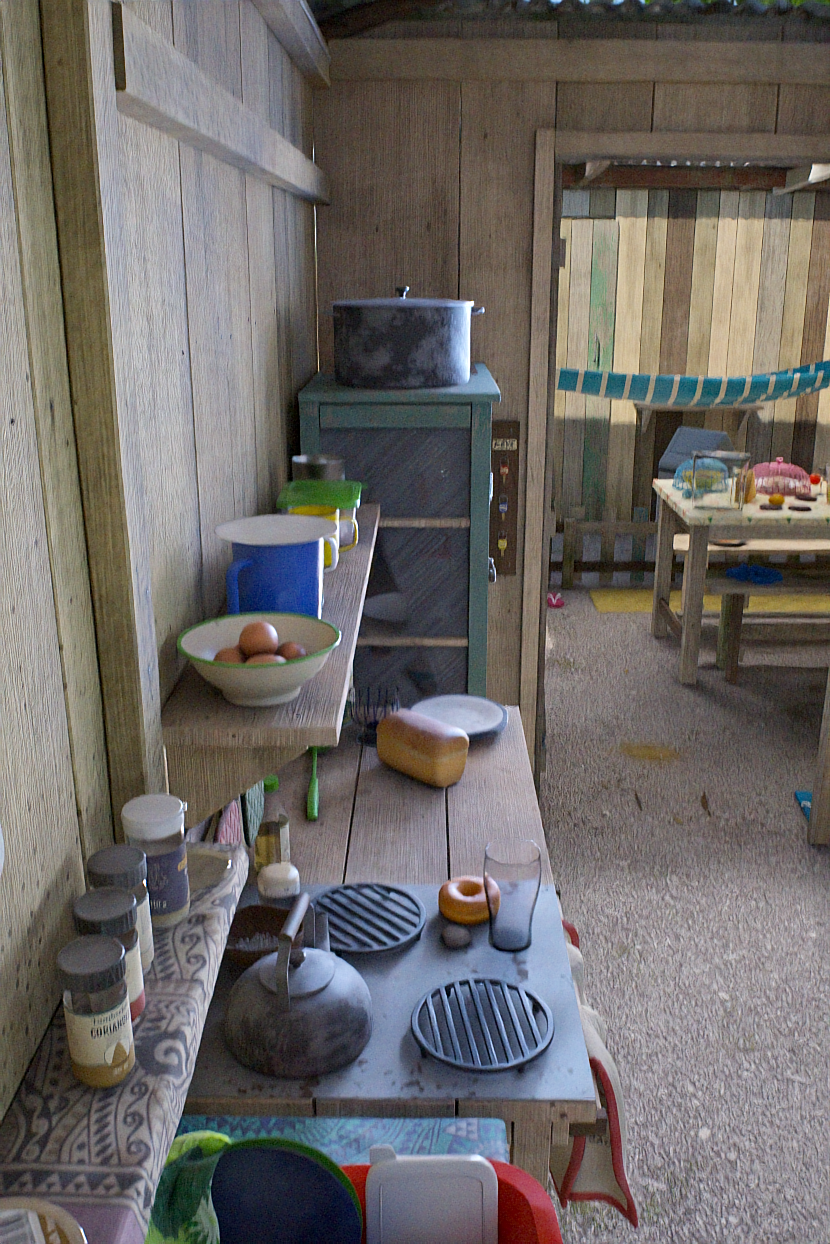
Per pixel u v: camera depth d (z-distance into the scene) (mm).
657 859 3478
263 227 2074
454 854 1883
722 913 3185
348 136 2928
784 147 2901
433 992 1493
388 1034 1438
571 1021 1462
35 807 870
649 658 5227
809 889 3303
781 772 4063
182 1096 858
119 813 1079
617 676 5003
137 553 1028
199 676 1374
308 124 2831
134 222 1156
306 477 2183
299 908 1402
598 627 5665
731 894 3281
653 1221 2145
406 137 2928
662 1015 2752
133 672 1035
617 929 3113
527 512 3223
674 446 6550
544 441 3157
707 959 2974
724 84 2876
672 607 5980
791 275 7055
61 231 907
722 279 7068
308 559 1430
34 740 868
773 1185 2227
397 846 1909
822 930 3097
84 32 856
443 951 1614
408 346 2401
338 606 1650
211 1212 1001
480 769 2196
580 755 4210
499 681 3418
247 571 1426
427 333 2402
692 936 3077
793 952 3000
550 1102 1321
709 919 3157
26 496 851
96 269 917
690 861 3465
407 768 2137
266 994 1385
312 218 2950
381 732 2161
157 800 1025
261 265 2052
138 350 1182
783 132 2912
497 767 2205
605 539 6314
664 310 7133
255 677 1234
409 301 2432
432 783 2103
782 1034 2677
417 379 2426
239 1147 1023
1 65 784
